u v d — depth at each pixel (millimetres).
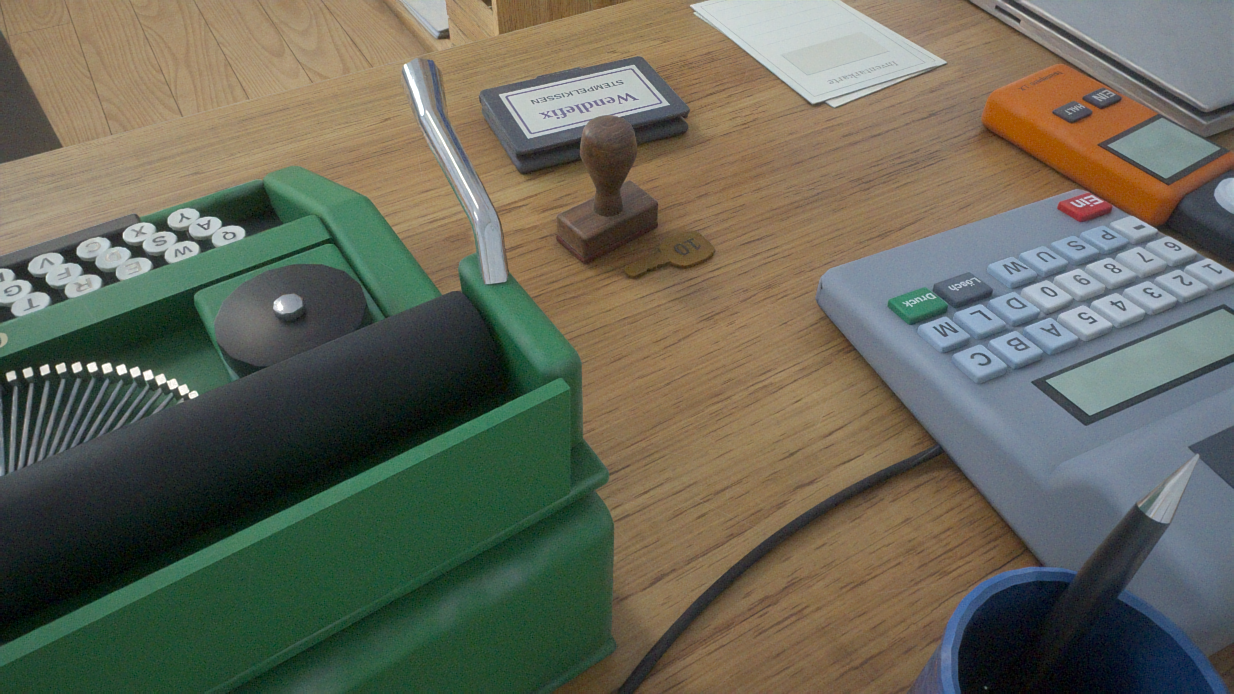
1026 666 237
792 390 393
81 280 348
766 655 309
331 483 235
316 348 228
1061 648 230
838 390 394
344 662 211
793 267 450
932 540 343
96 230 397
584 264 448
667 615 319
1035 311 374
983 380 346
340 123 530
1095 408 332
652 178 499
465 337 232
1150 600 283
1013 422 329
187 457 204
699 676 304
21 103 1241
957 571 334
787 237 466
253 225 438
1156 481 284
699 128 535
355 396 220
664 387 393
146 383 295
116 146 509
